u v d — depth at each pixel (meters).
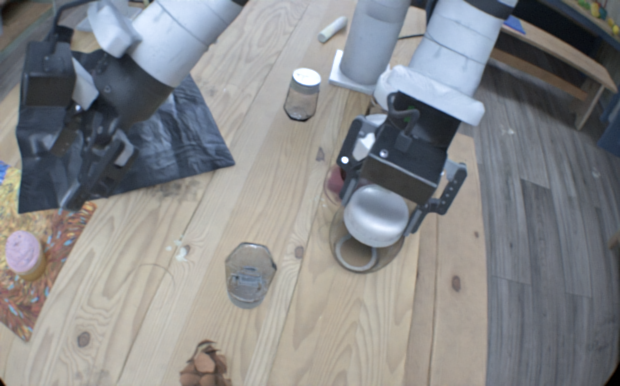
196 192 0.567
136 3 0.884
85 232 0.490
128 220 0.516
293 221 0.566
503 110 2.225
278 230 0.552
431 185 0.336
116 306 0.437
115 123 0.345
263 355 0.438
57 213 0.495
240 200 0.573
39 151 0.536
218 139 0.635
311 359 0.444
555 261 1.557
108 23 0.285
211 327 0.448
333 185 0.620
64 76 0.286
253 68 0.776
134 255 0.486
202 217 0.543
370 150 0.348
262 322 0.464
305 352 0.449
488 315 1.341
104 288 0.448
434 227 0.993
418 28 1.033
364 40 0.718
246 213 0.560
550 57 3.006
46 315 0.402
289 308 0.483
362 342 0.468
